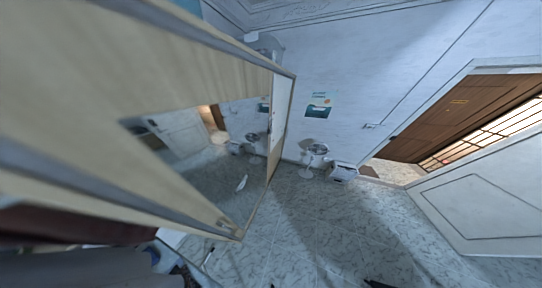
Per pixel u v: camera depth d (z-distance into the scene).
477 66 0.759
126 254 0.395
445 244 1.115
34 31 0.095
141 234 0.342
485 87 1.321
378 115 1.160
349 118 1.282
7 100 0.093
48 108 0.109
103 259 0.326
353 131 1.366
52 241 0.198
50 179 0.119
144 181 0.201
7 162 0.099
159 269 0.505
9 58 0.090
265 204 1.481
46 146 0.113
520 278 0.919
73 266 0.267
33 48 0.096
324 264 0.984
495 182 0.975
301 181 1.846
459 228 1.086
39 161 0.112
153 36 0.159
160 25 0.161
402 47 0.819
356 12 0.781
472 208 1.049
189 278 0.479
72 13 0.107
